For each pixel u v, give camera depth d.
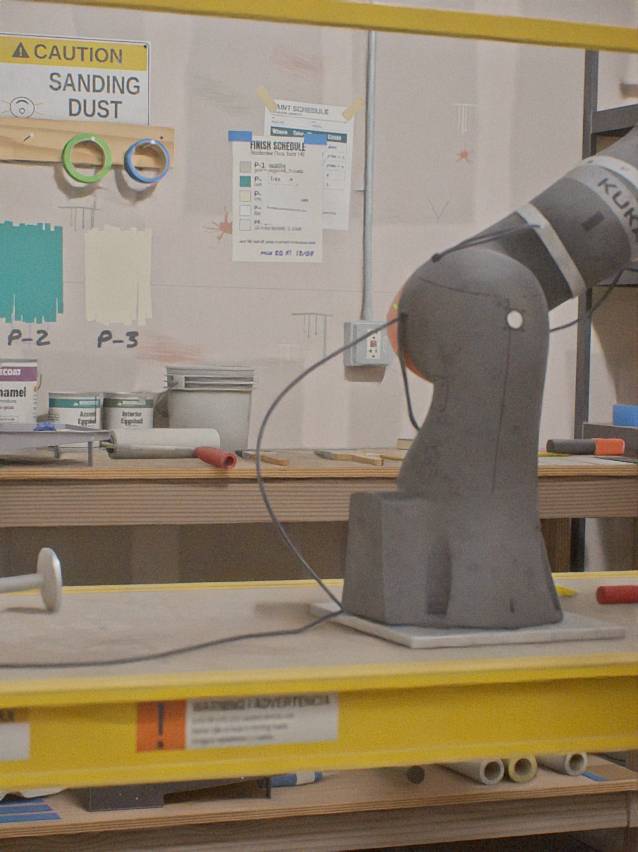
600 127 4.550
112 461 3.793
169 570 4.300
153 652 2.118
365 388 4.453
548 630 2.248
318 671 2.013
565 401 4.648
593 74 4.623
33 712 1.906
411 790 3.956
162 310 4.262
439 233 4.501
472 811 3.987
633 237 2.351
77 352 4.197
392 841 3.923
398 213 4.460
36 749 1.909
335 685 1.988
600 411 4.686
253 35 4.307
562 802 4.065
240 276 4.325
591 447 4.330
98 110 4.183
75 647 2.139
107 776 1.902
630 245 2.354
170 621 2.349
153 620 2.354
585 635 2.267
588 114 4.597
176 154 4.255
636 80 4.674
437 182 4.493
